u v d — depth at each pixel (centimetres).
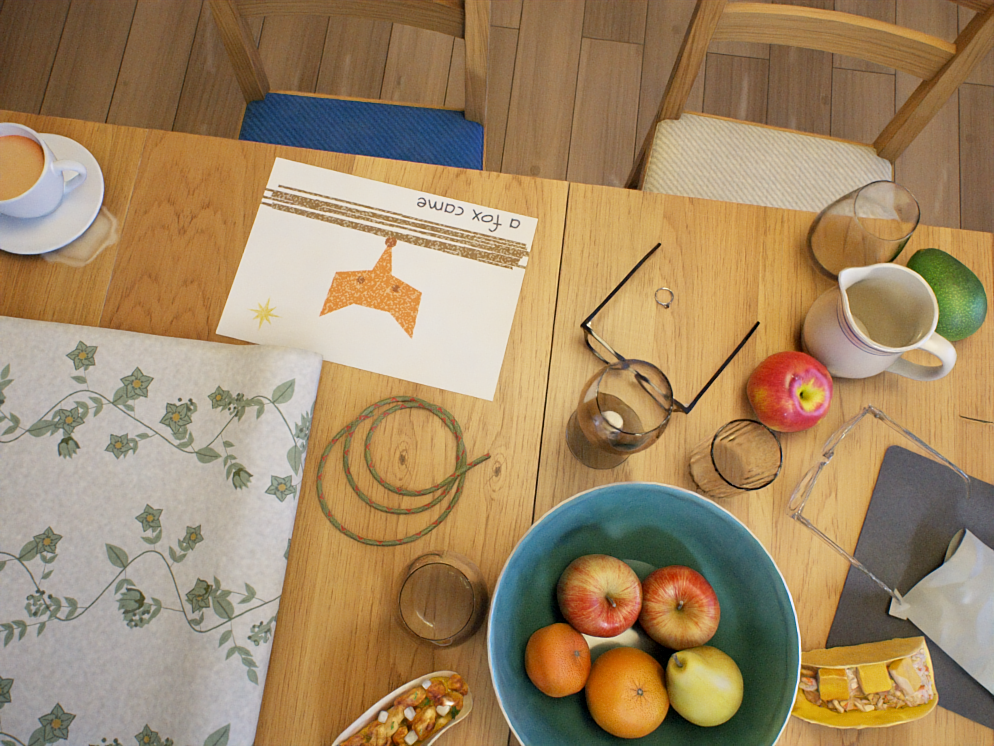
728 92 179.6
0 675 75.6
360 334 85.6
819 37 111.4
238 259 87.2
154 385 82.2
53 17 178.7
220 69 177.0
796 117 178.6
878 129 178.5
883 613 80.1
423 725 71.6
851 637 79.4
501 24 182.0
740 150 125.3
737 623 76.4
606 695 70.4
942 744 77.7
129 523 79.3
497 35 181.2
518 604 75.2
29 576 77.8
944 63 109.3
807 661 75.7
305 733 76.1
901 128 119.9
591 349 85.7
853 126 178.5
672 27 183.1
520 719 69.6
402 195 89.6
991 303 88.7
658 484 73.1
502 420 83.9
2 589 77.4
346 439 82.3
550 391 84.8
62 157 88.2
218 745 72.4
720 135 126.0
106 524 79.2
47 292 85.7
